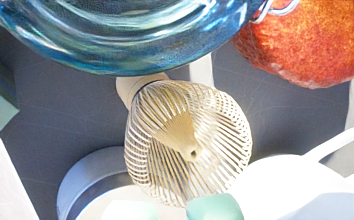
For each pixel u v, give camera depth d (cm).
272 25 30.9
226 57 37.3
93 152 36.6
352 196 37.3
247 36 32.6
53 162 36.4
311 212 41.5
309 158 38.7
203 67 37.1
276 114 39.7
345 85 40.5
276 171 36.4
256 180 36.6
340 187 33.6
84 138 36.4
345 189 33.4
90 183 33.7
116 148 36.6
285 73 32.6
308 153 38.9
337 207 39.5
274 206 33.5
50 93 34.9
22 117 34.9
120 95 34.9
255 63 35.1
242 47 34.0
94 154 36.3
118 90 35.2
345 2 31.4
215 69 37.4
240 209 18.3
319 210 41.1
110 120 36.5
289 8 19.8
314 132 41.1
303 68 32.3
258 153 40.3
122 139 37.2
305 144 41.2
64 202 34.8
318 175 34.9
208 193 40.2
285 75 32.6
